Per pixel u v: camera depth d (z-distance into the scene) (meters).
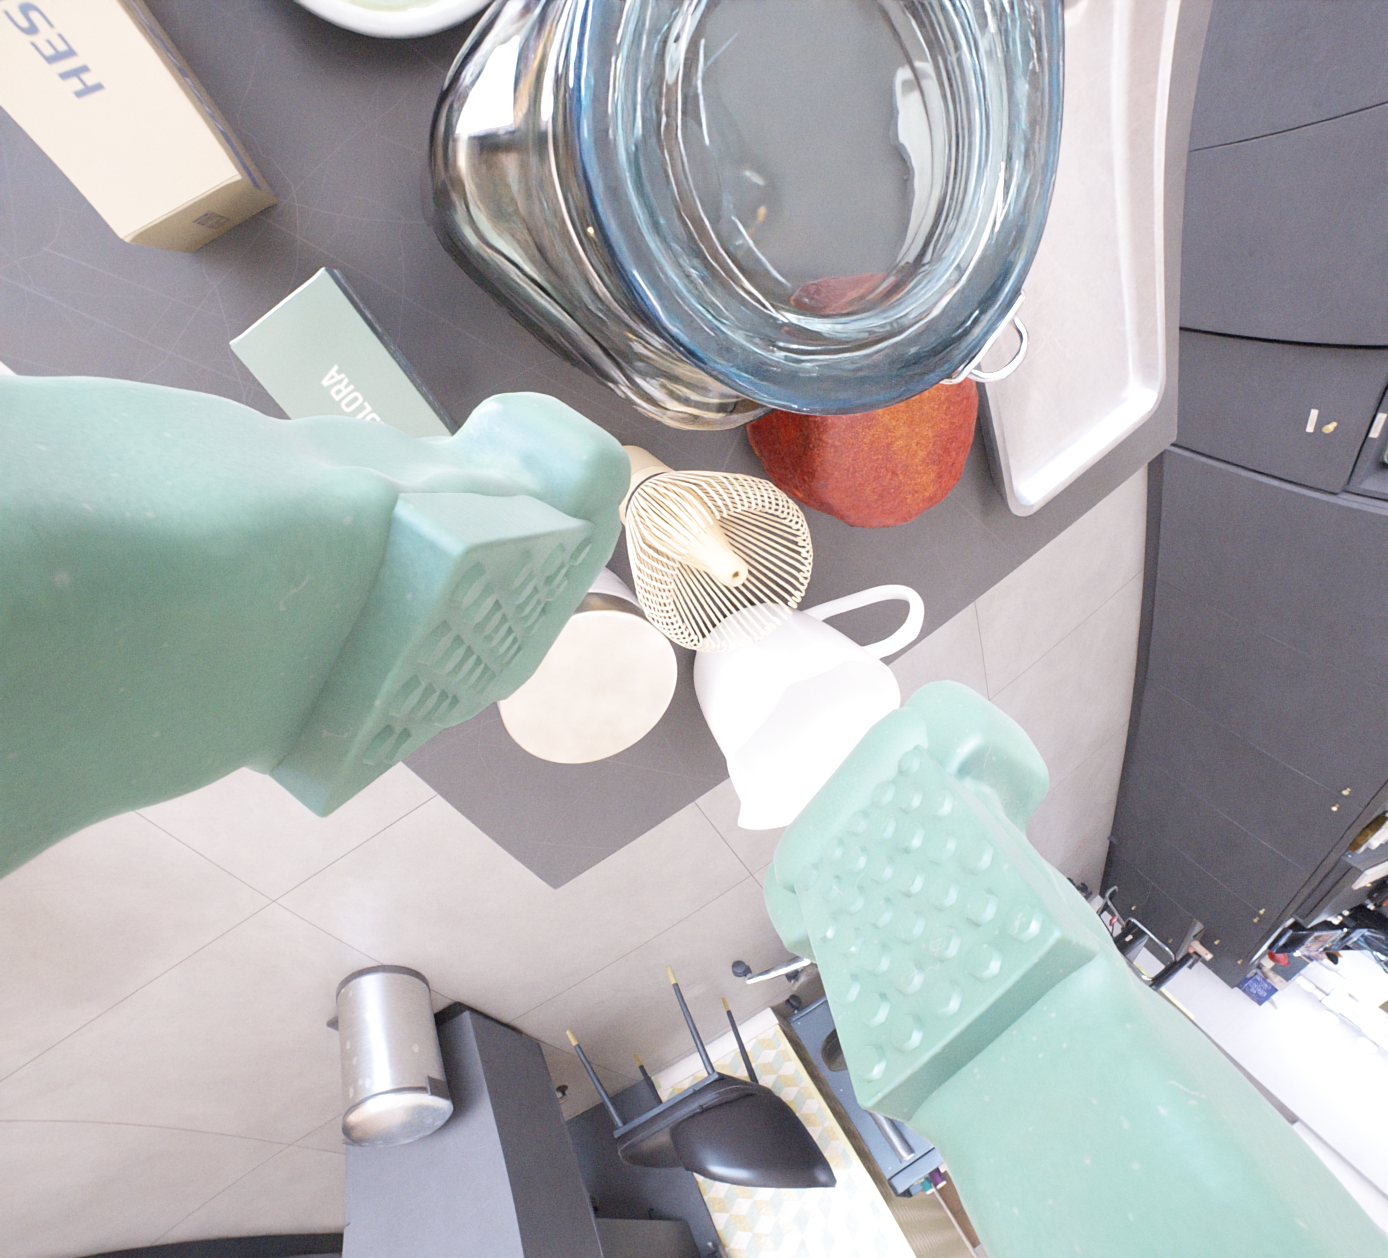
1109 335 0.346
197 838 1.117
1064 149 0.275
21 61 0.112
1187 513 1.666
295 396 0.163
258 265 0.185
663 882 1.729
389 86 0.175
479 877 1.458
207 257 0.177
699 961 2.019
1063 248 0.303
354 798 1.224
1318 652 1.484
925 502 0.269
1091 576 1.890
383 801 1.255
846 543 0.344
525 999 1.770
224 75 0.159
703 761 0.378
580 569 0.065
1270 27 0.954
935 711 0.068
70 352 0.173
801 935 0.068
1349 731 1.520
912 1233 1.840
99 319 0.173
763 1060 2.275
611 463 0.062
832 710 0.337
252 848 1.179
